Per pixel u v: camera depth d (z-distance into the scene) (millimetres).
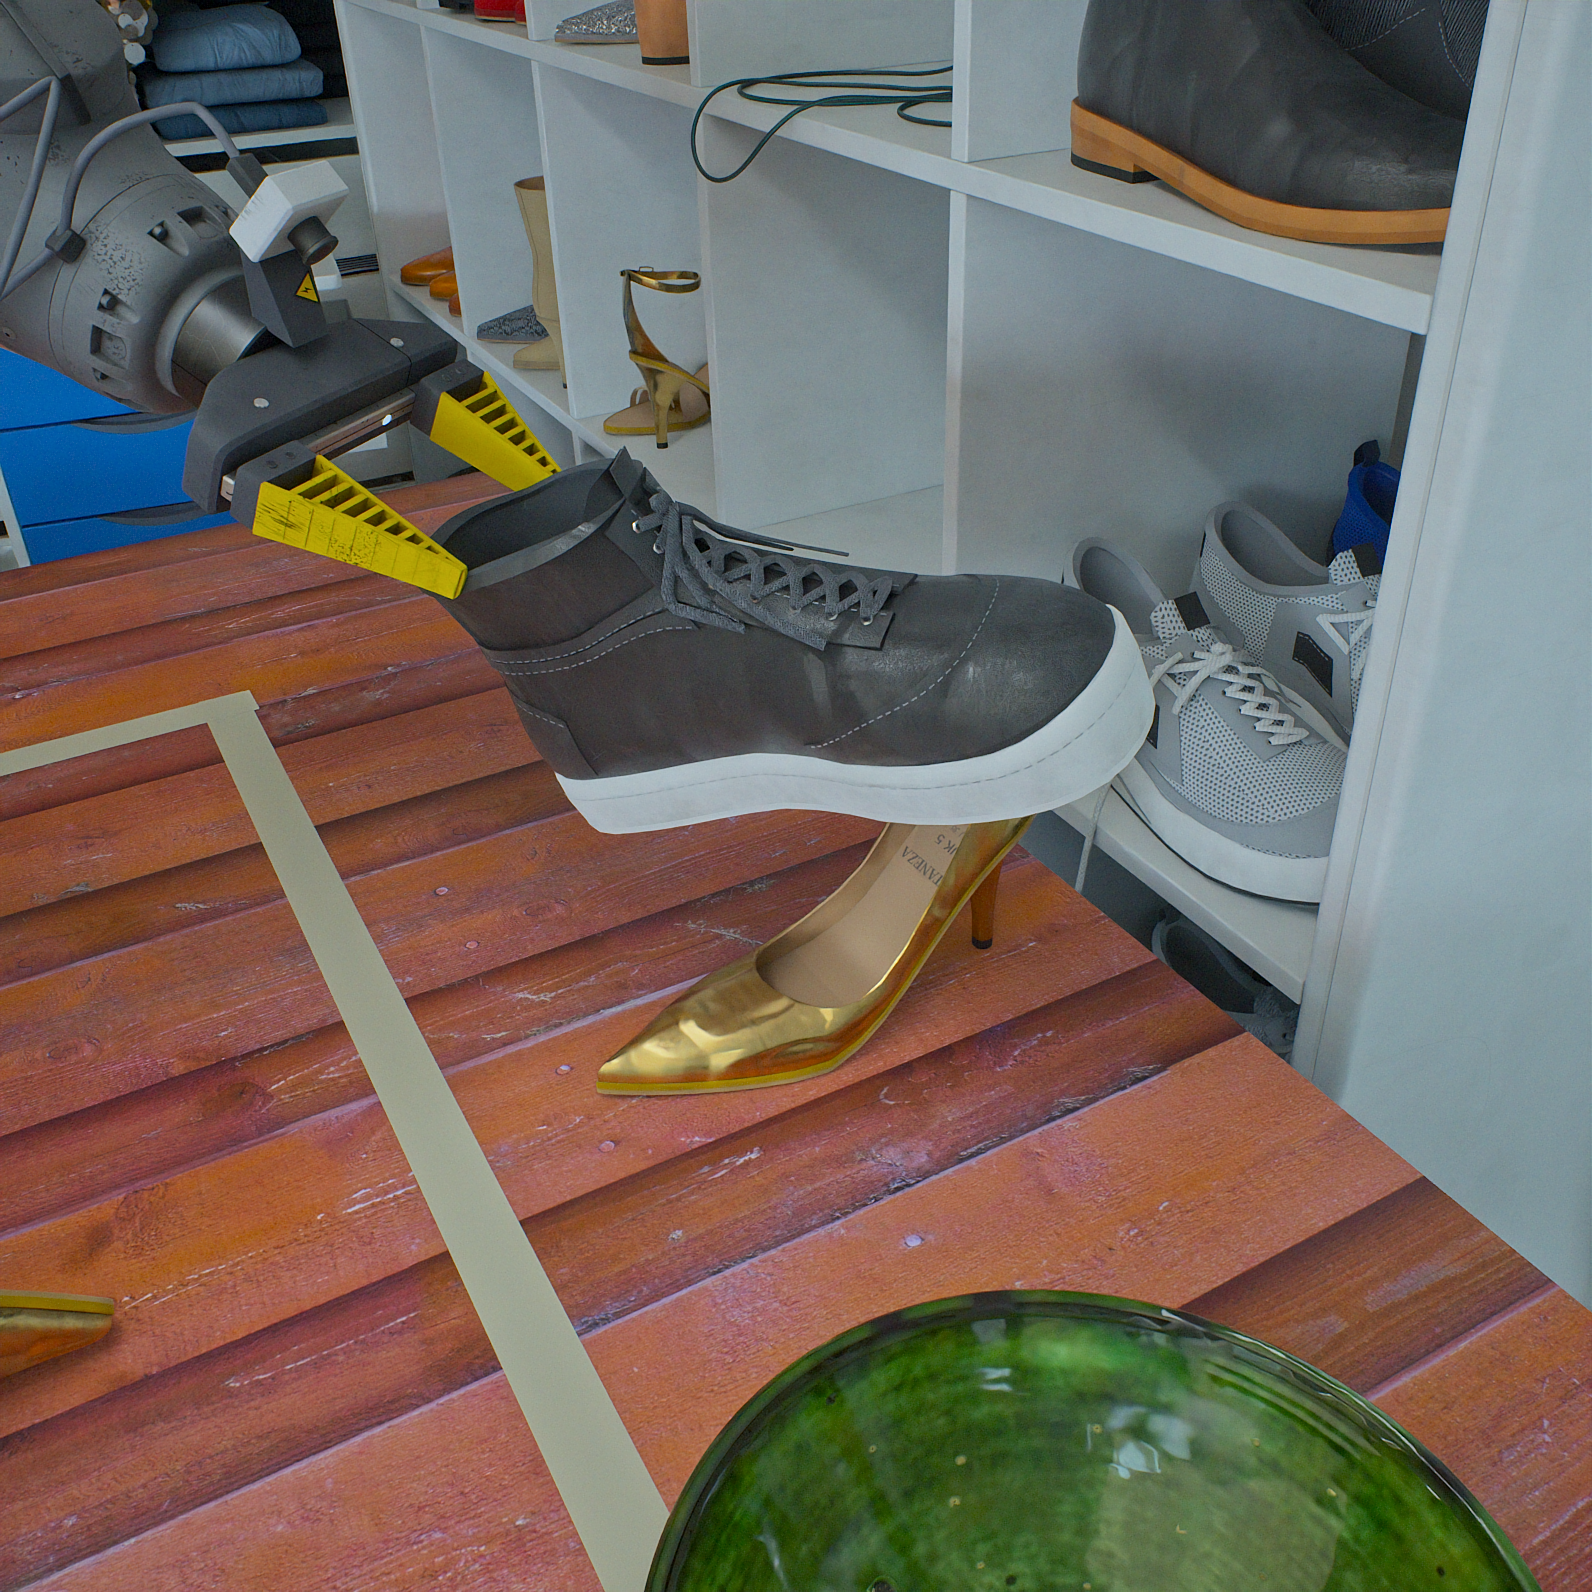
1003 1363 517
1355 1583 468
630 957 824
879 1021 747
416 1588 533
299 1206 682
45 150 602
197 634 1169
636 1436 581
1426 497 640
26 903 881
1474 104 572
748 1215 670
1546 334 602
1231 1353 502
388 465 2831
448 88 1707
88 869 908
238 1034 780
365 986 809
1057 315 945
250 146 2476
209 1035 780
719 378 1247
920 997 789
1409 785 701
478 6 1526
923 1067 746
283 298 640
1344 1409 482
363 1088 745
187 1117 731
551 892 876
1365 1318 616
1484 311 592
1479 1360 598
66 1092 748
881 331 1298
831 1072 745
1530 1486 553
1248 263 697
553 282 1592
